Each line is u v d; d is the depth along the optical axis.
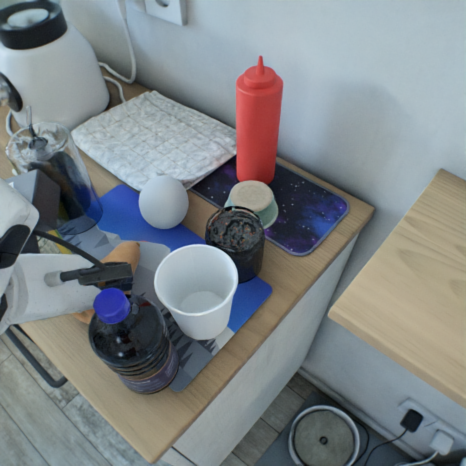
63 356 0.428
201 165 0.580
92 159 0.617
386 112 0.455
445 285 0.360
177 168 0.577
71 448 1.120
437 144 0.437
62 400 1.207
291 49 0.484
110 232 0.525
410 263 0.375
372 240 0.618
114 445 1.127
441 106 0.404
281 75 0.523
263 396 0.834
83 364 0.422
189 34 0.585
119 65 0.772
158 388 0.381
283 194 0.561
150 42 0.659
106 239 0.519
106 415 0.390
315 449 1.028
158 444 0.373
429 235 0.395
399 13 0.368
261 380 0.672
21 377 1.250
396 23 0.377
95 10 0.699
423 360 0.318
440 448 0.830
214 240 0.425
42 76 0.564
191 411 0.392
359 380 0.999
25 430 1.149
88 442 1.132
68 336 0.442
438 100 0.402
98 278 0.327
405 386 0.857
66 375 0.415
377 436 1.126
